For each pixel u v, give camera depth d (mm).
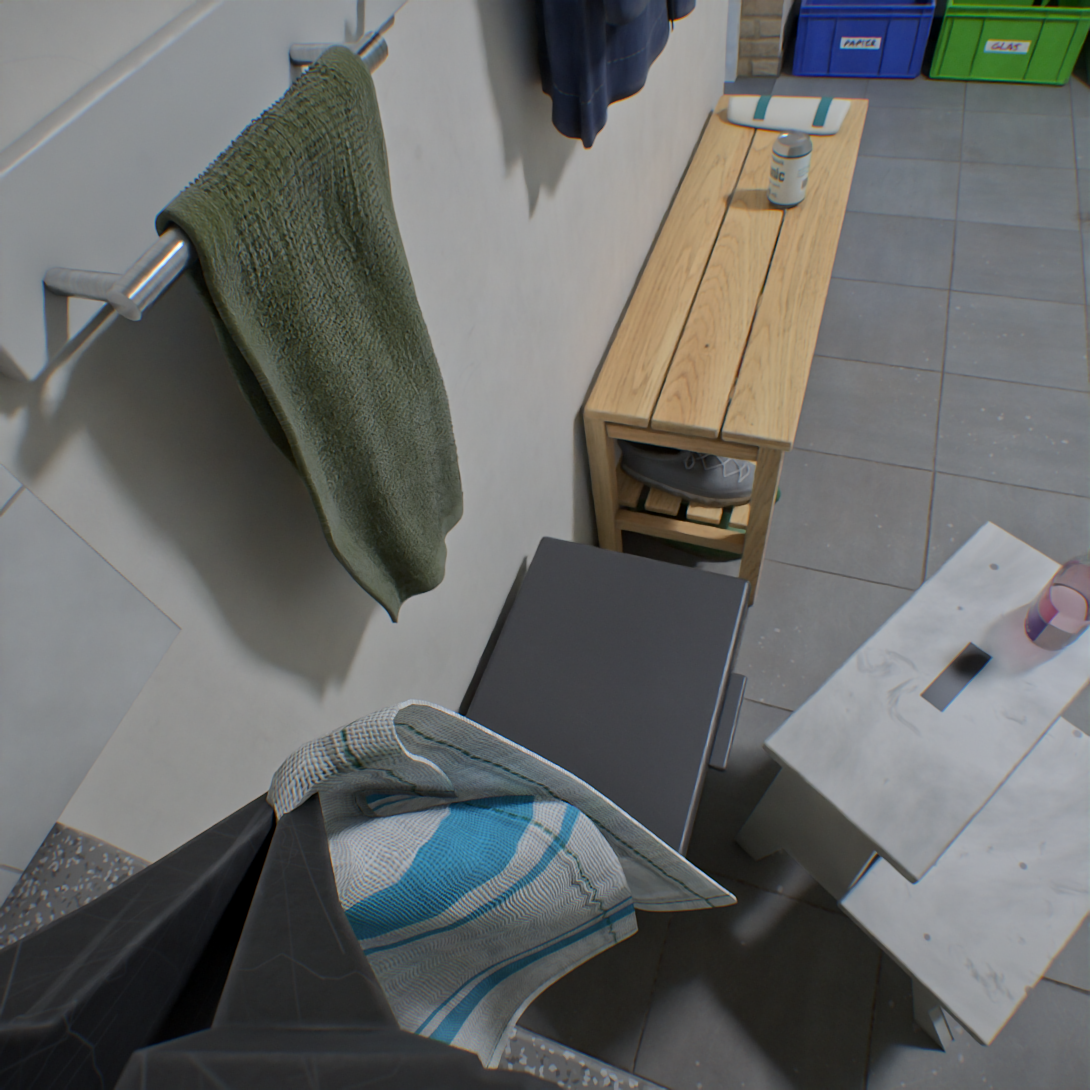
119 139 333
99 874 373
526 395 935
